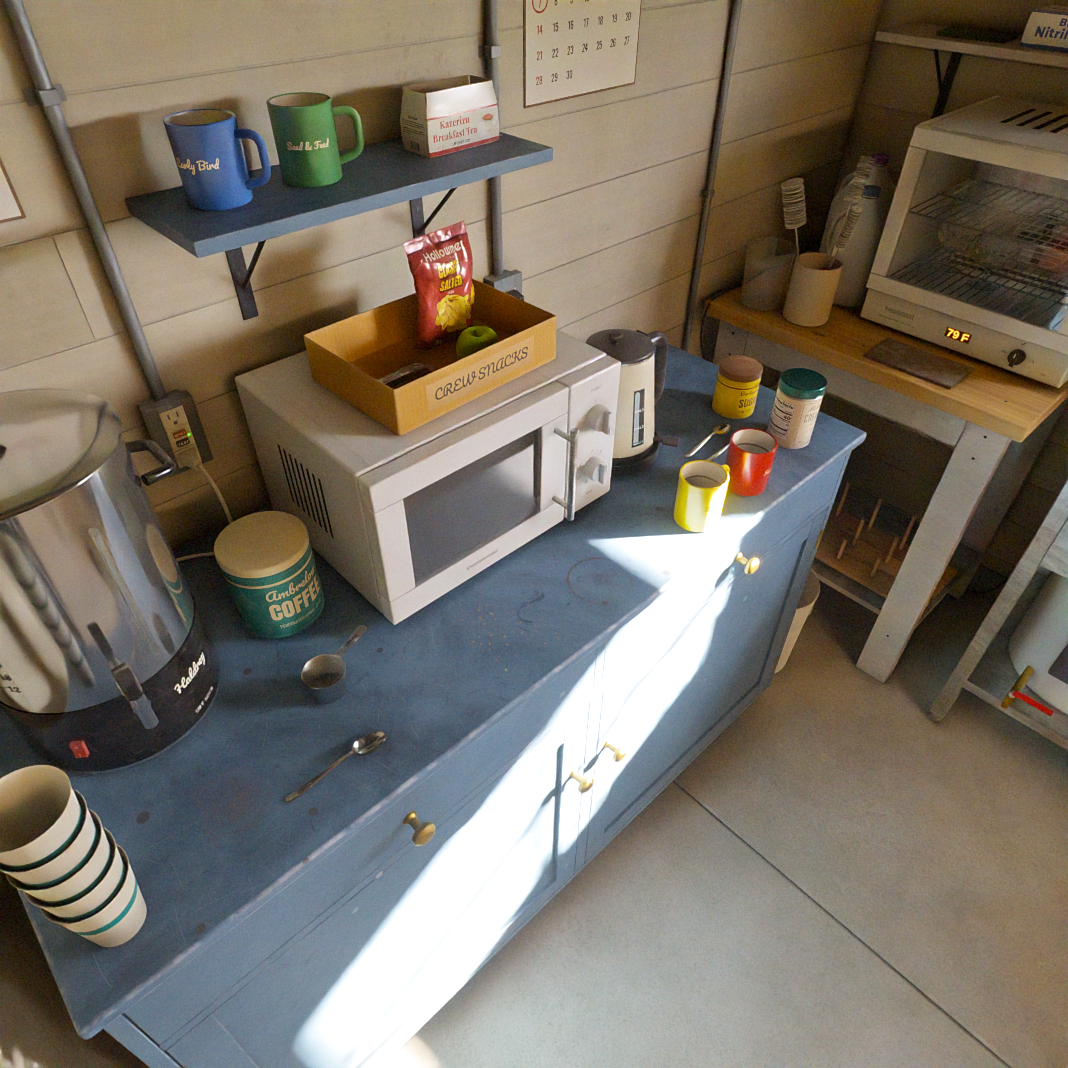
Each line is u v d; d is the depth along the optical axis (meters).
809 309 1.794
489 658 1.061
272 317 1.165
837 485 1.570
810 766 1.942
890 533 2.319
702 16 1.481
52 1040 0.879
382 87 1.107
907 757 1.963
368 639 1.086
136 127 0.919
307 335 1.062
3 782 0.661
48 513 0.699
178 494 1.205
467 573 1.147
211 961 0.837
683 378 1.641
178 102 0.937
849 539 2.258
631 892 1.702
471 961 1.451
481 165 1.058
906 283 1.706
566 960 1.596
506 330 1.204
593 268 1.624
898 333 1.803
